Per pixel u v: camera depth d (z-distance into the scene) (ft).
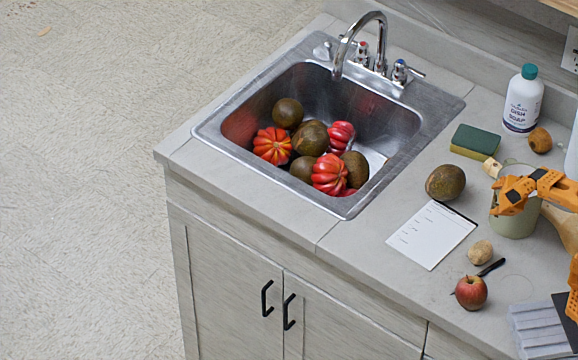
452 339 6.938
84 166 11.781
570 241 7.071
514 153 7.744
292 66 8.416
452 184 7.195
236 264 8.120
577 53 7.504
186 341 9.441
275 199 7.437
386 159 8.483
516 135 7.837
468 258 7.077
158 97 12.547
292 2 13.784
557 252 7.109
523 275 6.977
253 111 8.239
